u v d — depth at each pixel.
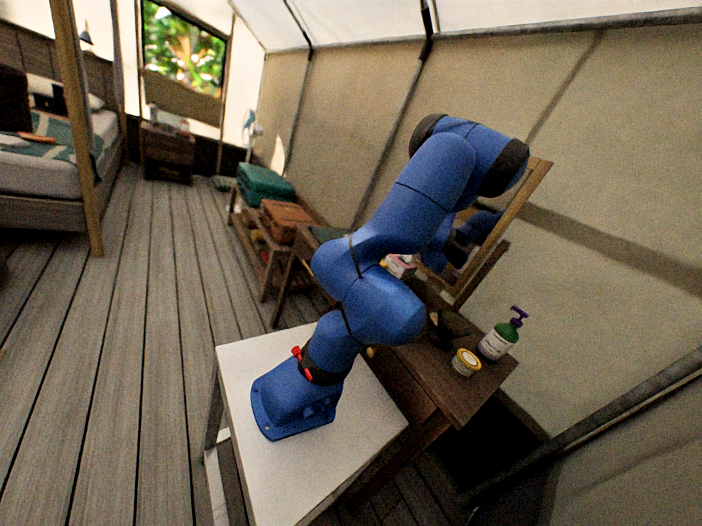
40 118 1.509
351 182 1.650
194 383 1.049
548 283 0.813
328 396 0.495
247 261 1.982
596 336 0.727
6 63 1.956
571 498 0.587
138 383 0.973
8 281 1.127
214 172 3.357
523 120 0.867
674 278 0.613
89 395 0.884
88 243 1.510
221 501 0.690
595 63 0.724
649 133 0.640
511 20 0.881
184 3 2.341
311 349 0.485
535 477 0.810
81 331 1.060
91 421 0.828
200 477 0.809
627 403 0.646
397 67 1.328
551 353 0.813
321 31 1.803
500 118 0.920
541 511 0.625
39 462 0.712
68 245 1.438
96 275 1.333
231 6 2.493
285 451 0.447
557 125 0.794
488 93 0.957
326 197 1.905
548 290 0.813
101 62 2.213
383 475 0.734
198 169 3.236
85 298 1.196
